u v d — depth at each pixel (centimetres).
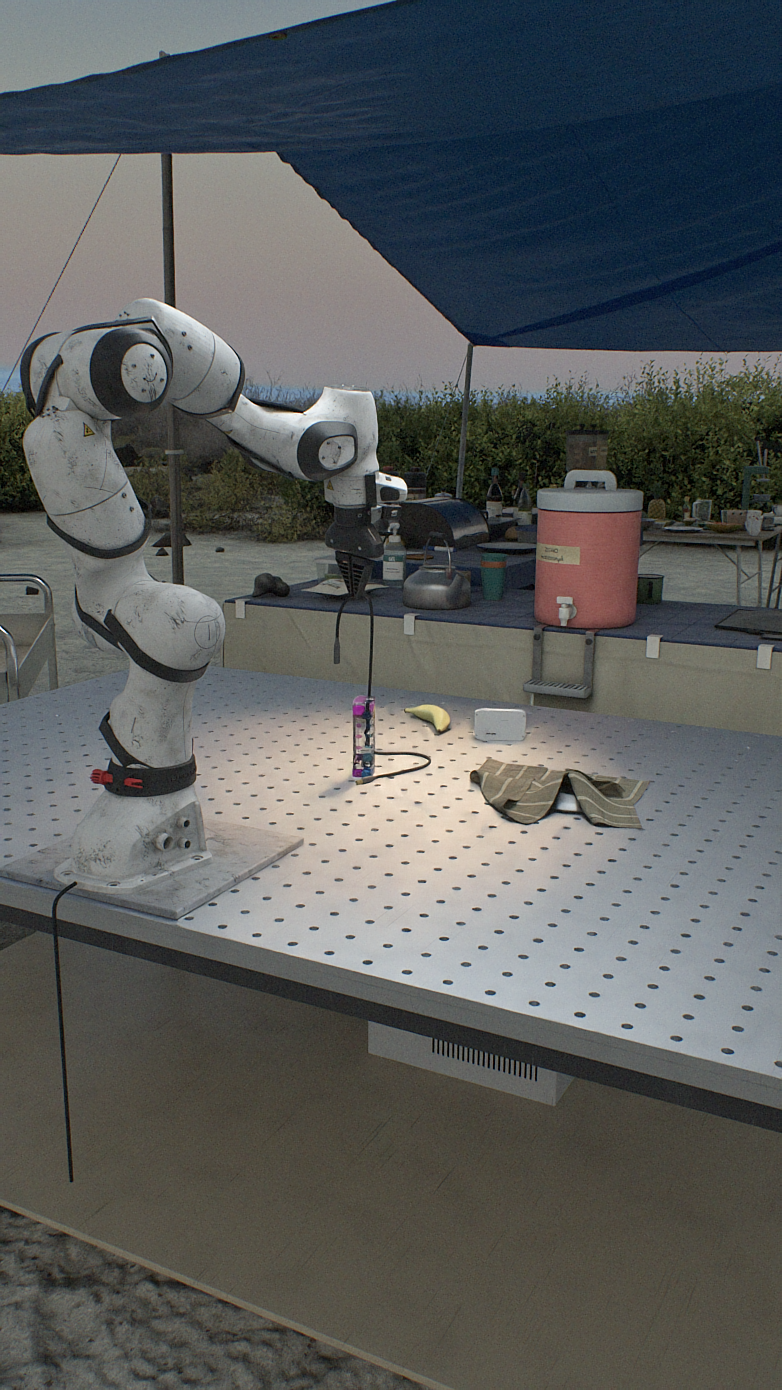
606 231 545.9
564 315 667.9
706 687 288.0
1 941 319.8
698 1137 195.8
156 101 213.0
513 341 744.6
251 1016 234.7
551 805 188.1
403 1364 148.4
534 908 150.5
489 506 503.2
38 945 265.8
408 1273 164.3
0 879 159.0
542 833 177.8
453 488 1446.7
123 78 190.5
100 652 715.3
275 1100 205.8
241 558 1201.1
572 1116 201.5
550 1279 163.2
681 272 571.0
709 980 132.5
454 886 157.4
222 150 306.1
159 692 154.1
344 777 205.1
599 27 184.6
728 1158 190.2
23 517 1682.4
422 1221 174.9
